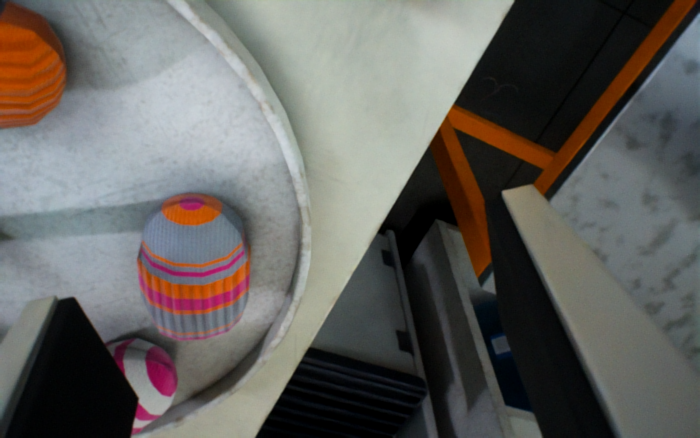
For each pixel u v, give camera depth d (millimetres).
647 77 555
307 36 369
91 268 408
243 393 533
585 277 56
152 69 339
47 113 315
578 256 58
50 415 62
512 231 64
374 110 398
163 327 369
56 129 354
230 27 364
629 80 578
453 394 1005
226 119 357
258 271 419
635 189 618
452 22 371
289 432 1001
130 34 328
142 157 367
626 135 584
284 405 973
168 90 346
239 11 359
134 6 320
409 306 1167
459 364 1016
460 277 1126
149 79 342
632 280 684
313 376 968
